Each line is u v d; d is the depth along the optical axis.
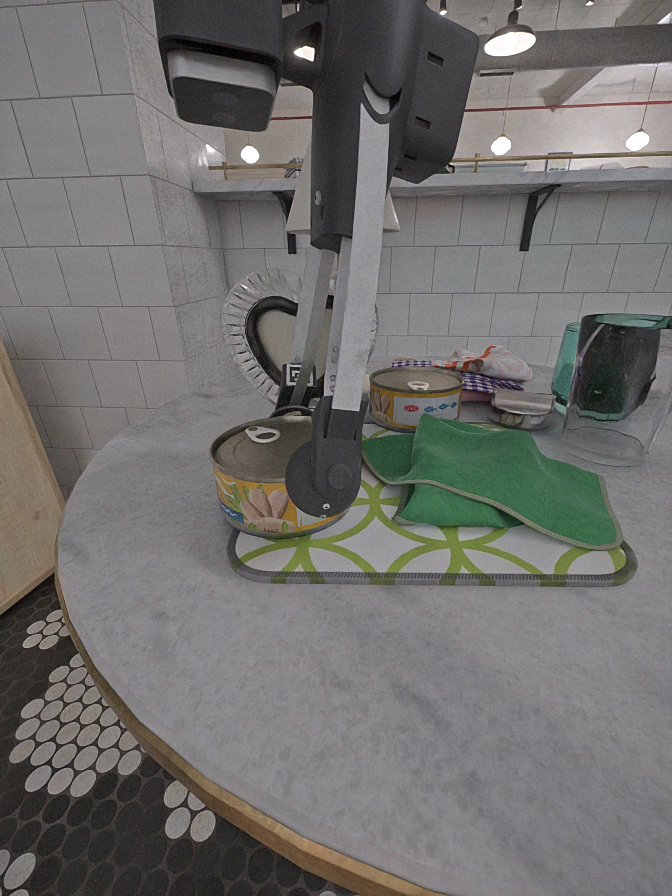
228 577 0.190
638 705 0.134
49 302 1.124
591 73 6.130
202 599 0.178
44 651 0.984
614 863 0.099
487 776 0.116
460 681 0.142
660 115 7.210
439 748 0.123
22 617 1.080
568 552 0.199
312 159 0.188
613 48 4.429
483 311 1.446
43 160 0.968
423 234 1.354
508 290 1.408
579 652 0.152
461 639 0.158
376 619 0.167
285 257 1.425
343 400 0.171
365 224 0.160
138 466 0.294
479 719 0.130
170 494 0.259
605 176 1.080
